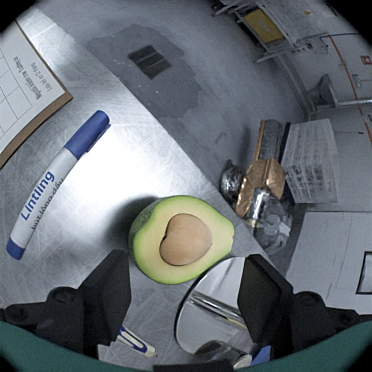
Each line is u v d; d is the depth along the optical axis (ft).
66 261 0.427
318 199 5.650
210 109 4.925
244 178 4.735
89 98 0.463
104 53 3.127
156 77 3.943
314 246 5.319
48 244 0.400
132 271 0.542
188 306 0.643
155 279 0.446
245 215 4.338
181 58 4.385
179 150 0.649
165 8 4.031
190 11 4.707
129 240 0.425
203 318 0.689
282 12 4.387
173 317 0.622
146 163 0.578
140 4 3.469
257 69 6.967
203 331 0.691
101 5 2.739
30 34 0.269
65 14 2.191
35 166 0.382
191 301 0.643
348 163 6.093
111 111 0.508
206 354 0.732
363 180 5.016
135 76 3.627
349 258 3.920
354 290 3.080
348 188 5.542
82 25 2.618
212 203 0.734
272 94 7.541
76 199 0.455
